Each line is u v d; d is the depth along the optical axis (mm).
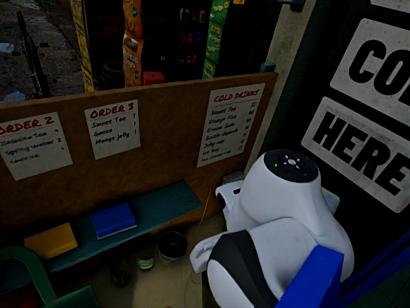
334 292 262
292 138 1028
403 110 681
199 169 773
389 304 1660
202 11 3923
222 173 870
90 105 444
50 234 518
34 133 414
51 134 433
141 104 506
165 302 749
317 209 276
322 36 852
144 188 675
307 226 274
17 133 398
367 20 693
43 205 515
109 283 765
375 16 674
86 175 535
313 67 942
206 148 726
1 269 475
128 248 816
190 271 839
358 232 891
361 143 802
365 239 875
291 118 1091
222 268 246
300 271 229
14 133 395
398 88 677
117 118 493
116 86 3540
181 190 723
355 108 789
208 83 577
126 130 524
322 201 284
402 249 782
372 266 878
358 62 744
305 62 891
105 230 552
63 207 551
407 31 626
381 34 675
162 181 703
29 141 417
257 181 307
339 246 266
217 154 779
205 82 570
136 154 583
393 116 706
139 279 790
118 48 3857
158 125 568
